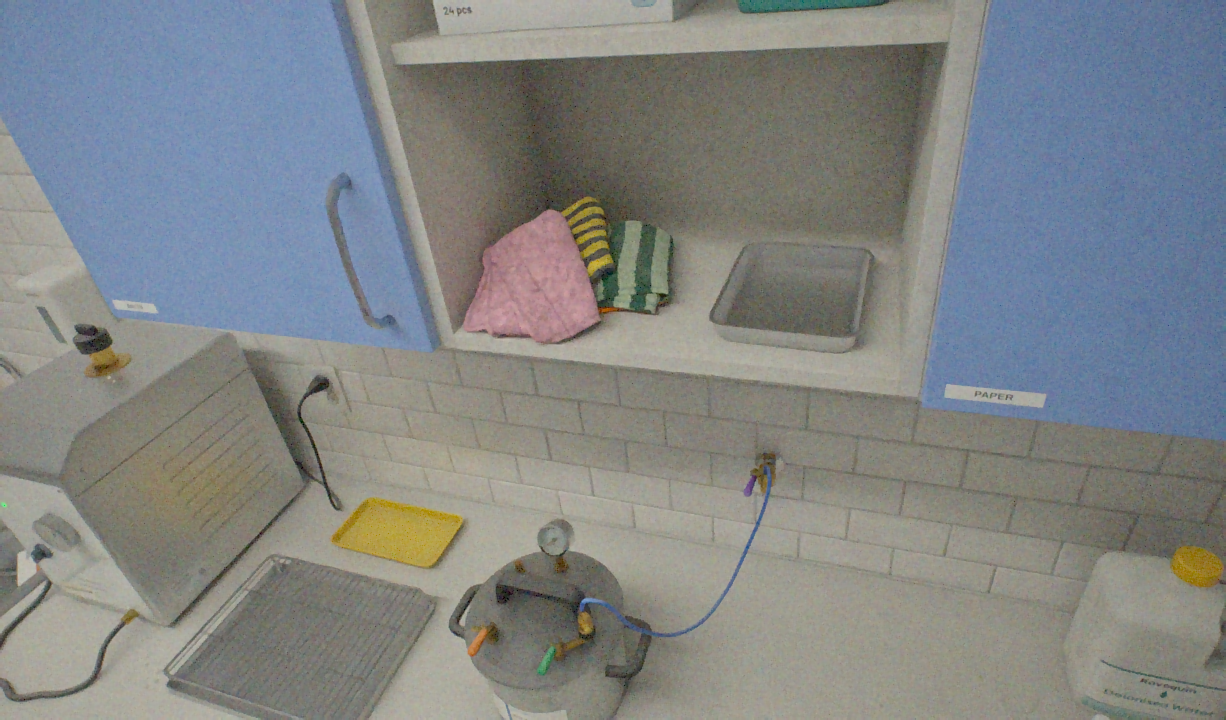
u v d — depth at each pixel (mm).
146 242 815
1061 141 464
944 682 1009
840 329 695
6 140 1276
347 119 633
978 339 558
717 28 528
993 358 562
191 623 1223
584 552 1277
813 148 814
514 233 783
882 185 812
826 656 1060
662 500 1246
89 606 1277
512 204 865
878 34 497
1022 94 457
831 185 831
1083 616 950
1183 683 867
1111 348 528
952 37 467
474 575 1255
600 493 1289
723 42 532
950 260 530
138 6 638
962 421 967
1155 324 509
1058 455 949
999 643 1052
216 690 1049
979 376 575
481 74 769
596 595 981
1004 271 522
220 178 722
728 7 613
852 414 1018
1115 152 458
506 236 790
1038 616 1084
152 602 1168
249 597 1245
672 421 1136
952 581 1134
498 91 807
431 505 1418
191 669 1139
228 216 749
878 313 718
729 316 737
